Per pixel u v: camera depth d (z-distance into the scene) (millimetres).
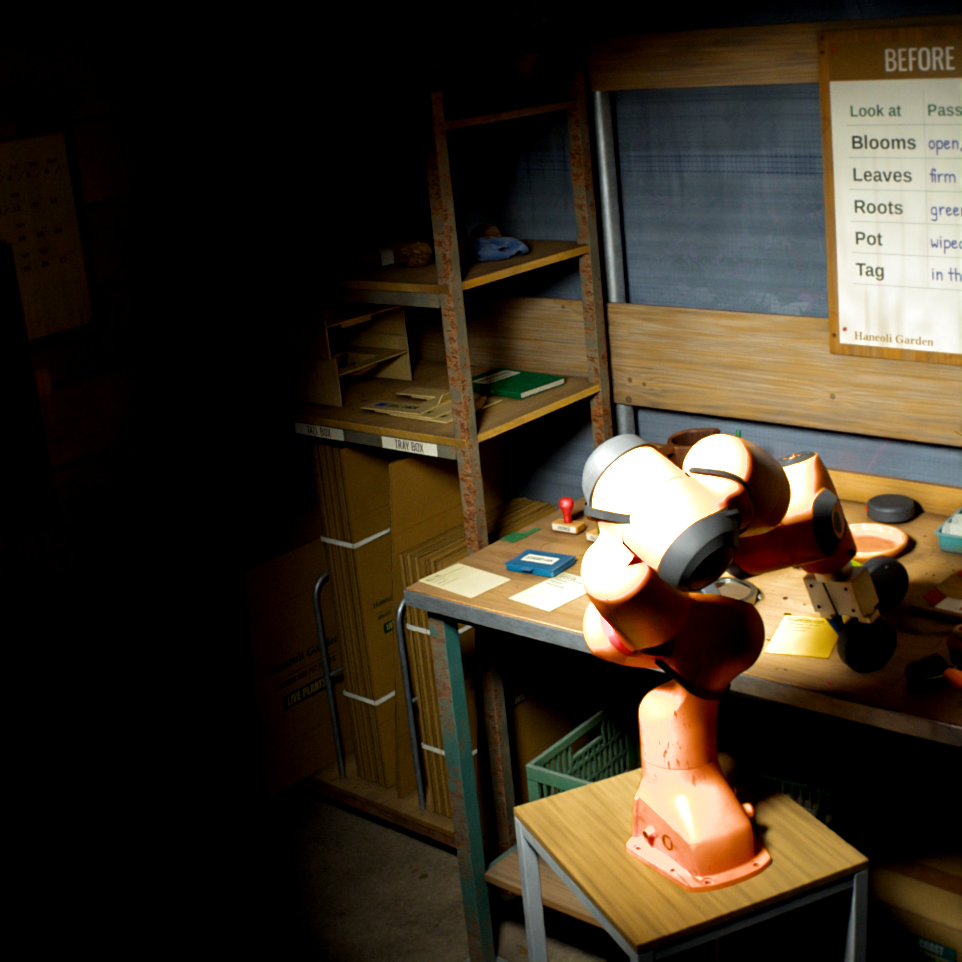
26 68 3109
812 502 1952
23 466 2655
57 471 3322
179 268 3328
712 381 3075
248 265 3262
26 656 2767
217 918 3200
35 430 2610
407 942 3052
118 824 3580
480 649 3023
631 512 1642
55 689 2829
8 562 2871
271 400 3339
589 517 1733
